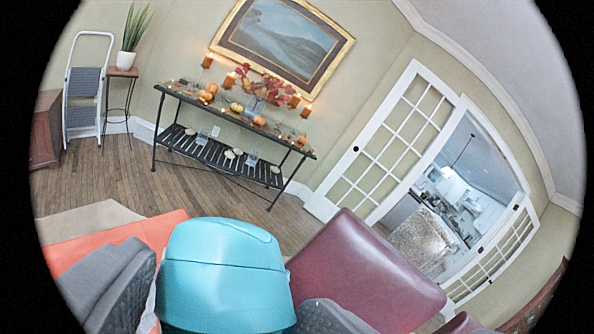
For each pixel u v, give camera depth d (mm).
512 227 814
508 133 864
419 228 1418
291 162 1801
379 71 1423
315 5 949
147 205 760
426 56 1208
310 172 1947
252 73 1194
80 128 379
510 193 1828
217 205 1220
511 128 827
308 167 1897
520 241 676
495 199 2668
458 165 4551
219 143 1398
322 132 1685
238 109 1062
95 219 355
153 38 682
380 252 267
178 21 708
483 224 2503
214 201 1231
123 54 444
